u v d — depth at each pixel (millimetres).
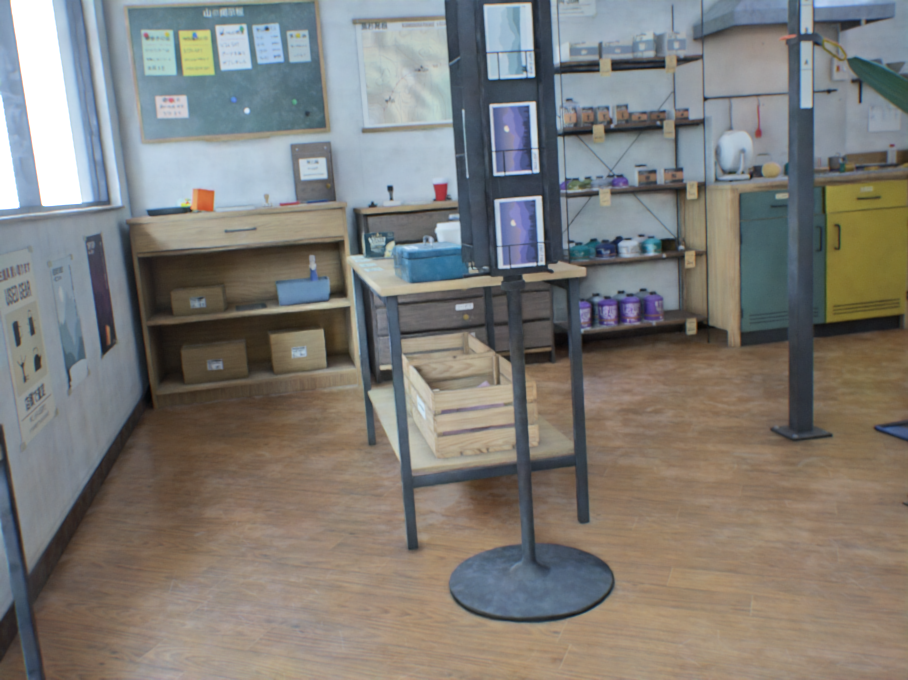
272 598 2139
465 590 2075
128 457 3397
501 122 1858
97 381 3225
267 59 4370
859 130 5069
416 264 2238
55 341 2703
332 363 4456
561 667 1752
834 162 4889
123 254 4047
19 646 1997
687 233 4876
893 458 2773
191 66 4308
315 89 4439
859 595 1946
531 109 1866
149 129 4320
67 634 2036
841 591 1969
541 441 2515
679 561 2175
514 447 2476
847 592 1963
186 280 4464
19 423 2263
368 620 1997
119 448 3450
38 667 982
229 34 4317
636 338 4953
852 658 1709
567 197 4450
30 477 2311
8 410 2192
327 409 3897
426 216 4213
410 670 1782
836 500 2478
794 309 2993
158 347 4357
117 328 3714
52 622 2100
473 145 1861
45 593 2260
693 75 4811
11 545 954
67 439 2720
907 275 4633
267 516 2677
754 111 4914
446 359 2864
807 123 2867
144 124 4312
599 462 2940
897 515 2348
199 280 4476
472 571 2166
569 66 4341
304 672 1803
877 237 4543
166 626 2039
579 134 4680
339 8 4410
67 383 2793
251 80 4373
